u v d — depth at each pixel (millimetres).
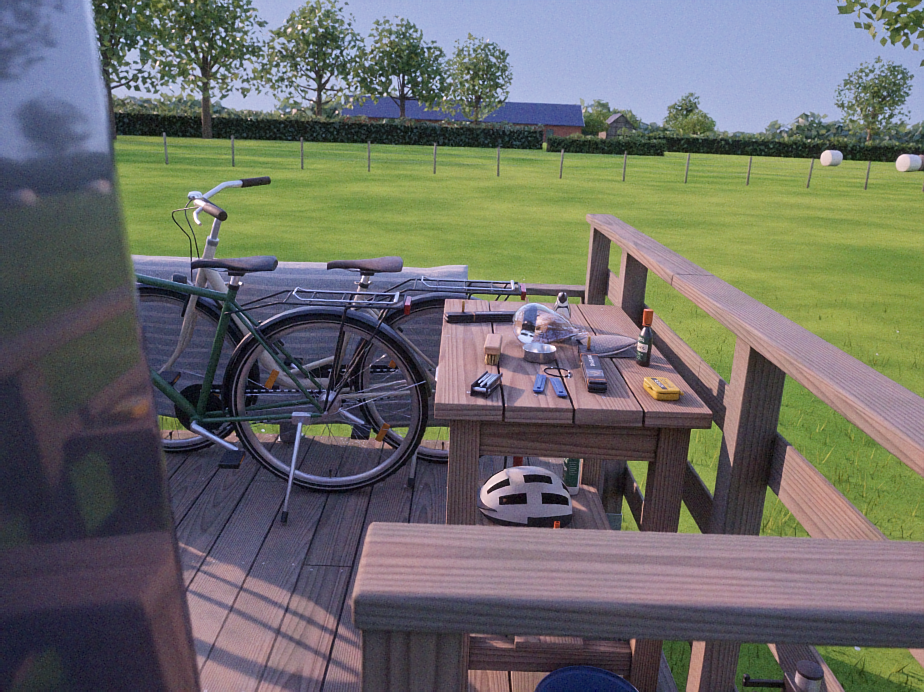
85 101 311
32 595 261
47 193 280
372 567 530
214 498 2691
